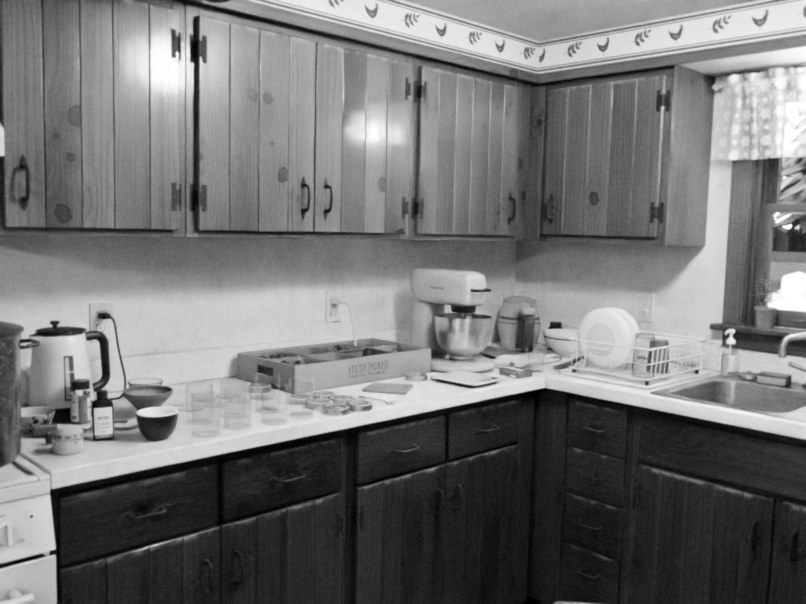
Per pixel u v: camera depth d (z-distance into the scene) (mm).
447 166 2732
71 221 1862
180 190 2043
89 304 2234
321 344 2765
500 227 2959
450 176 2747
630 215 2779
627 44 2740
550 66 2974
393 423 2271
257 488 1939
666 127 2686
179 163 2060
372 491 2210
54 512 1617
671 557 2420
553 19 2696
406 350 2781
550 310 3440
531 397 2723
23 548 1499
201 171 2085
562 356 3131
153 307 2372
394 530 2284
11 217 1770
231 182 2150
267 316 2660
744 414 2213
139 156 1964
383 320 3031
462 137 2772
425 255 3159
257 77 2178
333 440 2095
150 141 1980
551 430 2744
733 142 2814
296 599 2055
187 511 1809
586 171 2899
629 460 2530
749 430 2248
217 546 1874
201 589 1853
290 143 2272
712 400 2698
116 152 1922
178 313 2431
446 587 2468
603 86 2830
